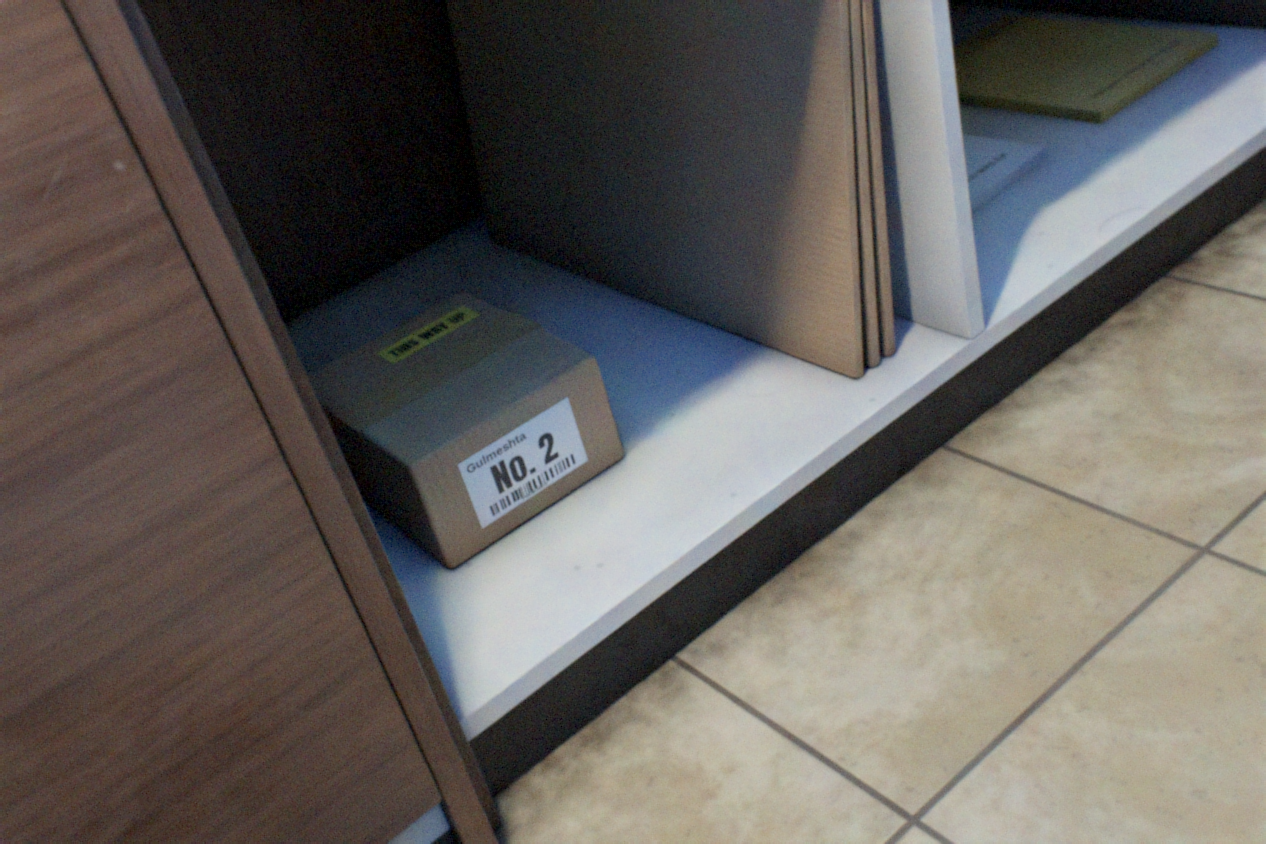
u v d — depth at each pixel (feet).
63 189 1.922
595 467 3.519
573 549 3.313
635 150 3.994
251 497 2.240
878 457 3.626
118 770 2.244
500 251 4.819
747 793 2.960
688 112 3.737
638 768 3.091
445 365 3.534
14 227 1.898
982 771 2.864
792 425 3.518
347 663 2.458
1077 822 2.716
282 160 4.579
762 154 3.563
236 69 4.398
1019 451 3.688
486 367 3.476
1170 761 2.783
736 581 3.421
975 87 4.866
